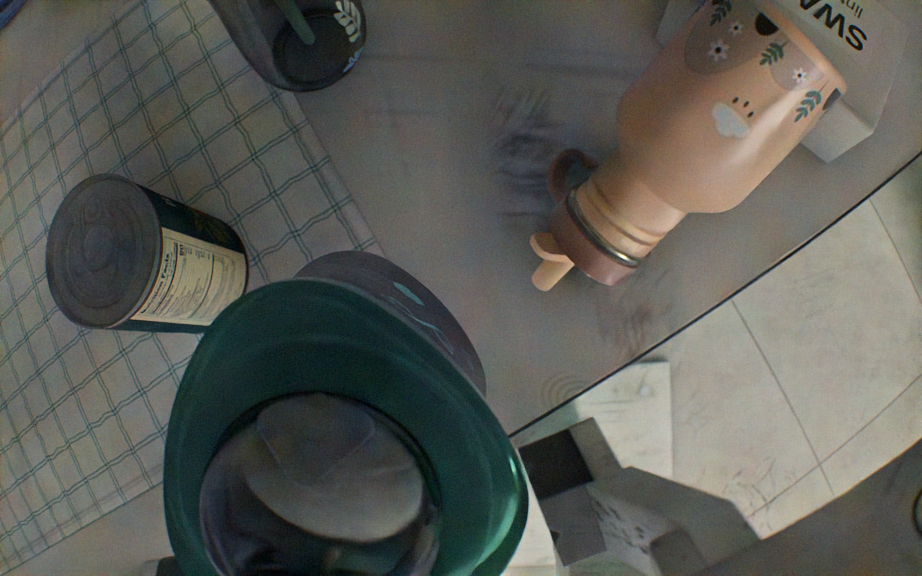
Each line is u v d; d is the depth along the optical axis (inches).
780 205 12.75
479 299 13.04
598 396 46.73
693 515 3.21
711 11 9.01
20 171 14.33
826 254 46.86
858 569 2.14
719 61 8.85
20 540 13.28
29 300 13.89
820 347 46.16
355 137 13.59
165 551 12.98
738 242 12.75
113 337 13.56
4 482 13.48
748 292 47.10
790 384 46.09
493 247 13.12
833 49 10.61
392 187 13.41
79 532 13.19
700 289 12.72
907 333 45.54
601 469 3.86
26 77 14.73
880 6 10.62
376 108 13.62
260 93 13.86
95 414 13.41
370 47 13.79
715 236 12.80
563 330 12.85
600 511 3.84
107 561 13.05
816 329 46.34
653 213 10.65
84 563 13.09
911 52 12.83
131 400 13.37
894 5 12.99
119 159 14.02
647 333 12.71
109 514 13.17
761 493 45.37
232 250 12.54
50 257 9.73
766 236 12.71
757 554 2.52
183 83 14.07
